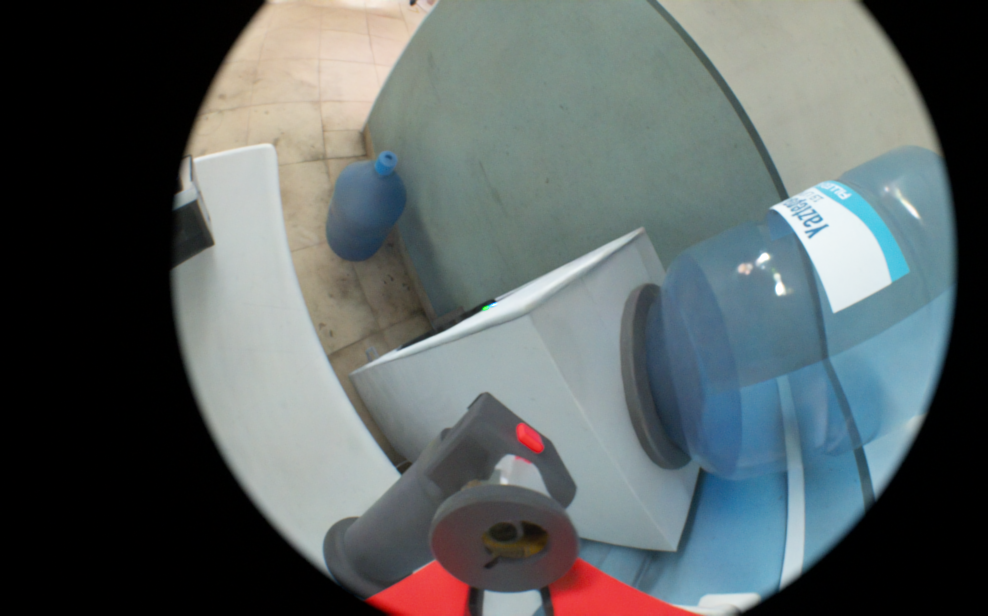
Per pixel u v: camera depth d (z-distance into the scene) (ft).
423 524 0.202
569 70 1.696
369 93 3.735
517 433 0.255
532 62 1.809
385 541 0.187
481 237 2.528
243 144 1.727
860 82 0.738
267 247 0.437
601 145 1.755
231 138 1.541
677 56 1.328
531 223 2.202
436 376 0.878
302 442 0.346
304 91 2.614
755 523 0.642
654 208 1.697
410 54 2.484
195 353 0.187
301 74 2.551
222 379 0.235
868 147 0.852
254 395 0.296
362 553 0.173
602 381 0.660
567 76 1.718
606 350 0.726
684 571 0.587
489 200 2.365
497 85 2.016
